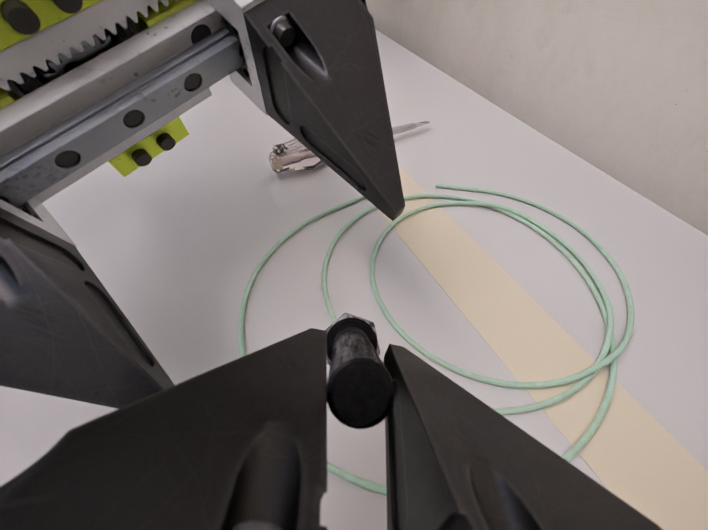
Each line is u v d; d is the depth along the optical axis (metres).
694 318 0.188
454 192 0.255
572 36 0.320
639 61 0.283
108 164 0.272
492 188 0.259
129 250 0.215
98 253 0.213
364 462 0.142
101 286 0.102
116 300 0.191
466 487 0.050
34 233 0.091
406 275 0.205
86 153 0.100
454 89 0.367
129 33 0.111
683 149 0.277
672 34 0.261
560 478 0.057
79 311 0.080
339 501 0.133
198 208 0.241
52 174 0.098
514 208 0.245
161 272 0.204
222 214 0.237
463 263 0.211
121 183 0.257
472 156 0.286
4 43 0.081
